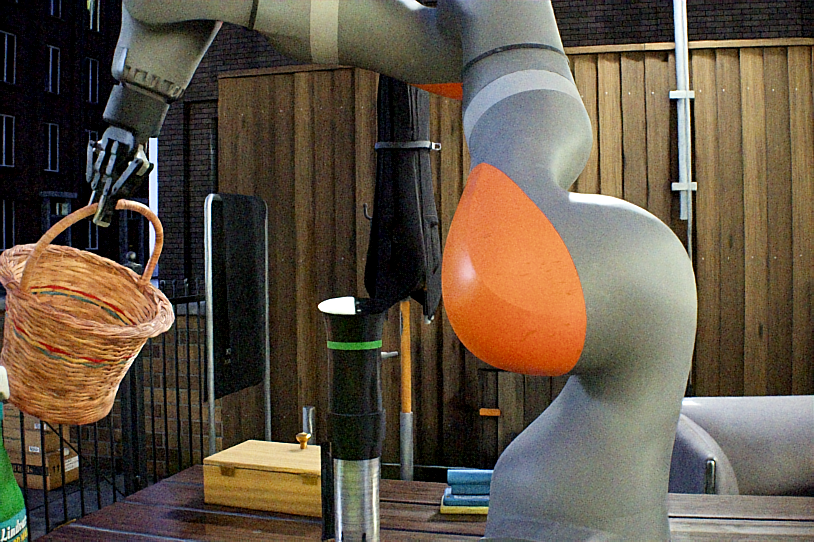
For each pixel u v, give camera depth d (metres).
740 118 3.591
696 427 2.078
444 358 3.948
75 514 3.691
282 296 4.164
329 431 1.035
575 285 0.751
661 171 3.683
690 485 1.830
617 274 0.757
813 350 3.517
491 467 3.315
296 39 1.061
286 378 4.165
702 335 3.639
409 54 1.088
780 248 3.548
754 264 3.577
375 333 1.033
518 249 0.766
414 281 3.459
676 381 0.792
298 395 4.145
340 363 1.027
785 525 1.177
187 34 1.065
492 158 0.862
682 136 3.583
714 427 2.286
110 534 1.188
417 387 3.991
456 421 3.941
